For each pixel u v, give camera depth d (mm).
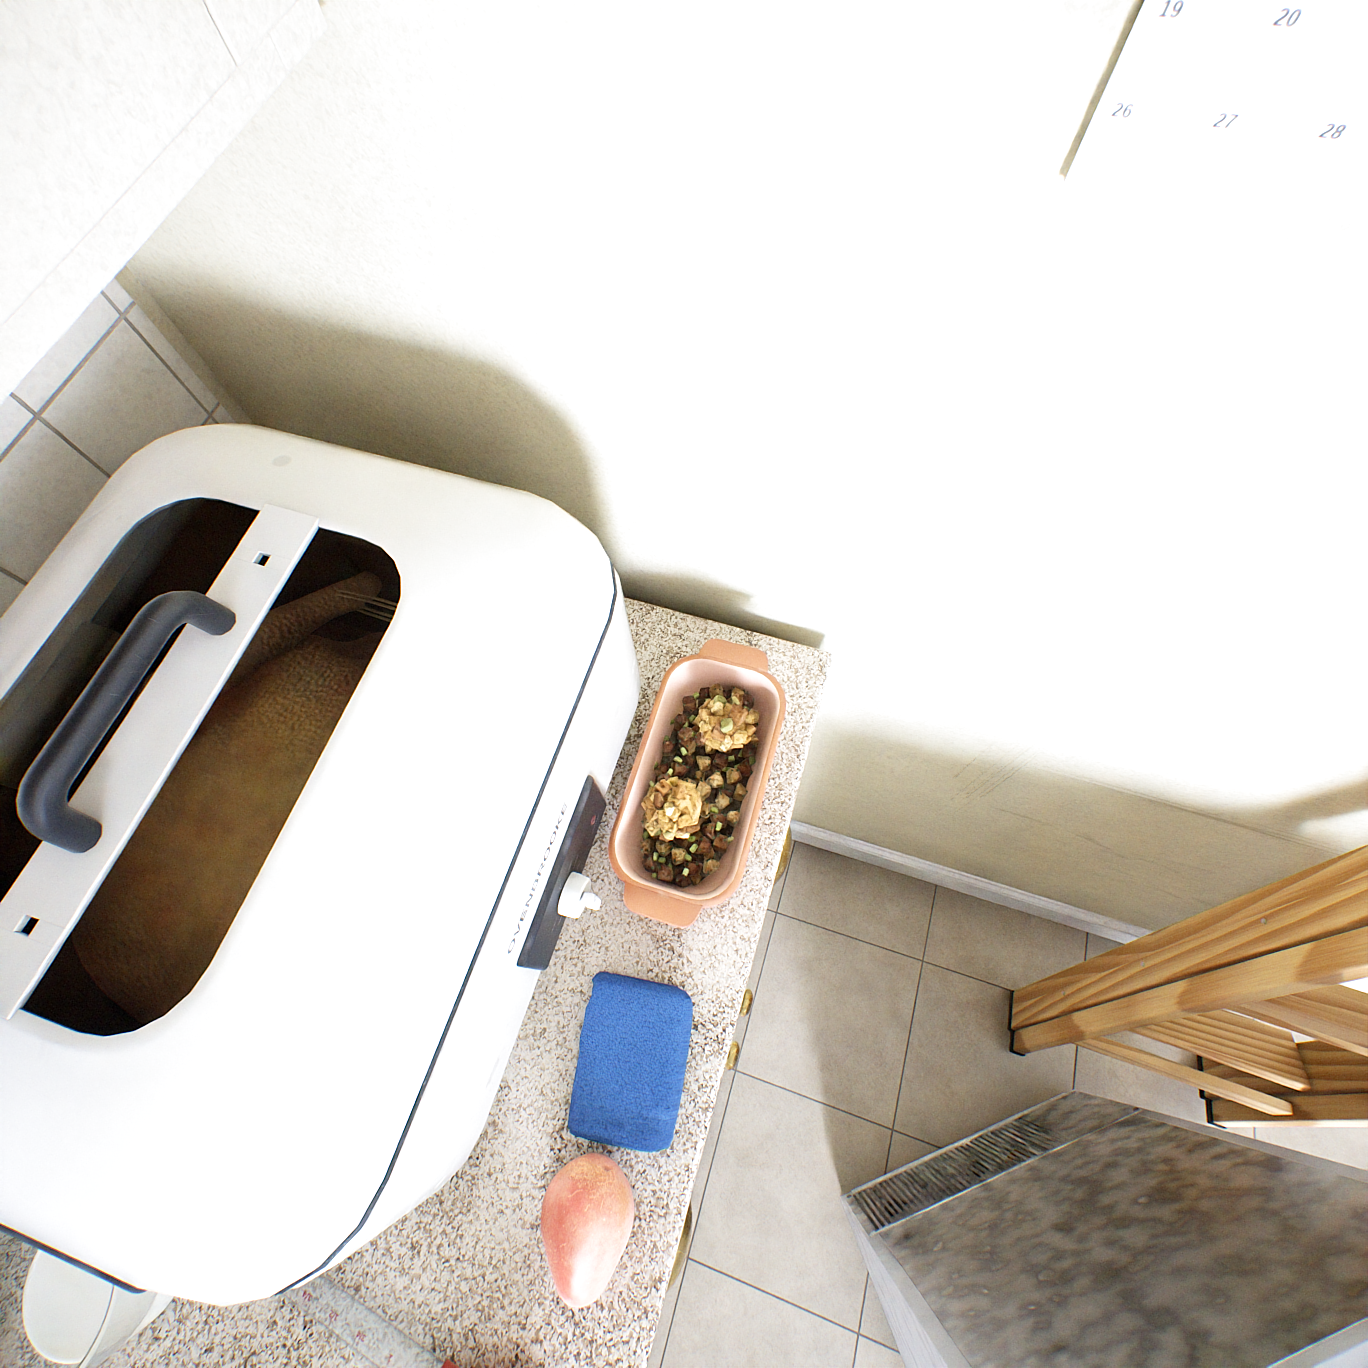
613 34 330
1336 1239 673
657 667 740
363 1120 366
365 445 715
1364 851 701
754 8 305
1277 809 777
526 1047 607
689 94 341
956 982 1437
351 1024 362
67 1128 330
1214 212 317
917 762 986
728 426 529
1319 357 356
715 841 640
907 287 390
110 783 387
